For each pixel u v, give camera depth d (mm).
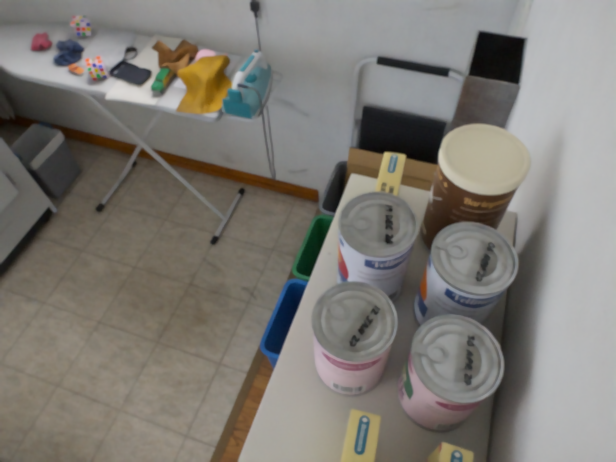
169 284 2257
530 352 388
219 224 2456
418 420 432
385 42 1665
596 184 338
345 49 1741
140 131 2576
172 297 2216
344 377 416
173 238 2412
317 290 527
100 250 2381
